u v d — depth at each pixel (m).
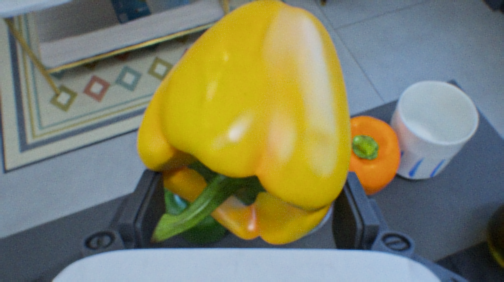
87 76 1.602
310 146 0.138
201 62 0.147
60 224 0.457
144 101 1.537
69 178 1.378
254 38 0.153
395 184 0.478
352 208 0.148
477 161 0.493
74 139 1.452
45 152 1.426
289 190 0.136
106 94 1.555
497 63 1.625
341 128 0.151
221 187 0.159
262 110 0.136
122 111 1.514
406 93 0.442
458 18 1.758
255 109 0.135
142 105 1.527
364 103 1.529
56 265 0.128
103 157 1.419
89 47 1.485
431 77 1.591
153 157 0.154
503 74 1.595
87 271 0.099
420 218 0.457
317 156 0.139
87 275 0.098
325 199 0.145
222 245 0.443
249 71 0.141
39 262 0.435
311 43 0.164
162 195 0.172
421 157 0.430
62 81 1.590
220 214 0.188
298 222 0.161
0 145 1.448
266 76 0.142
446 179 0.481
